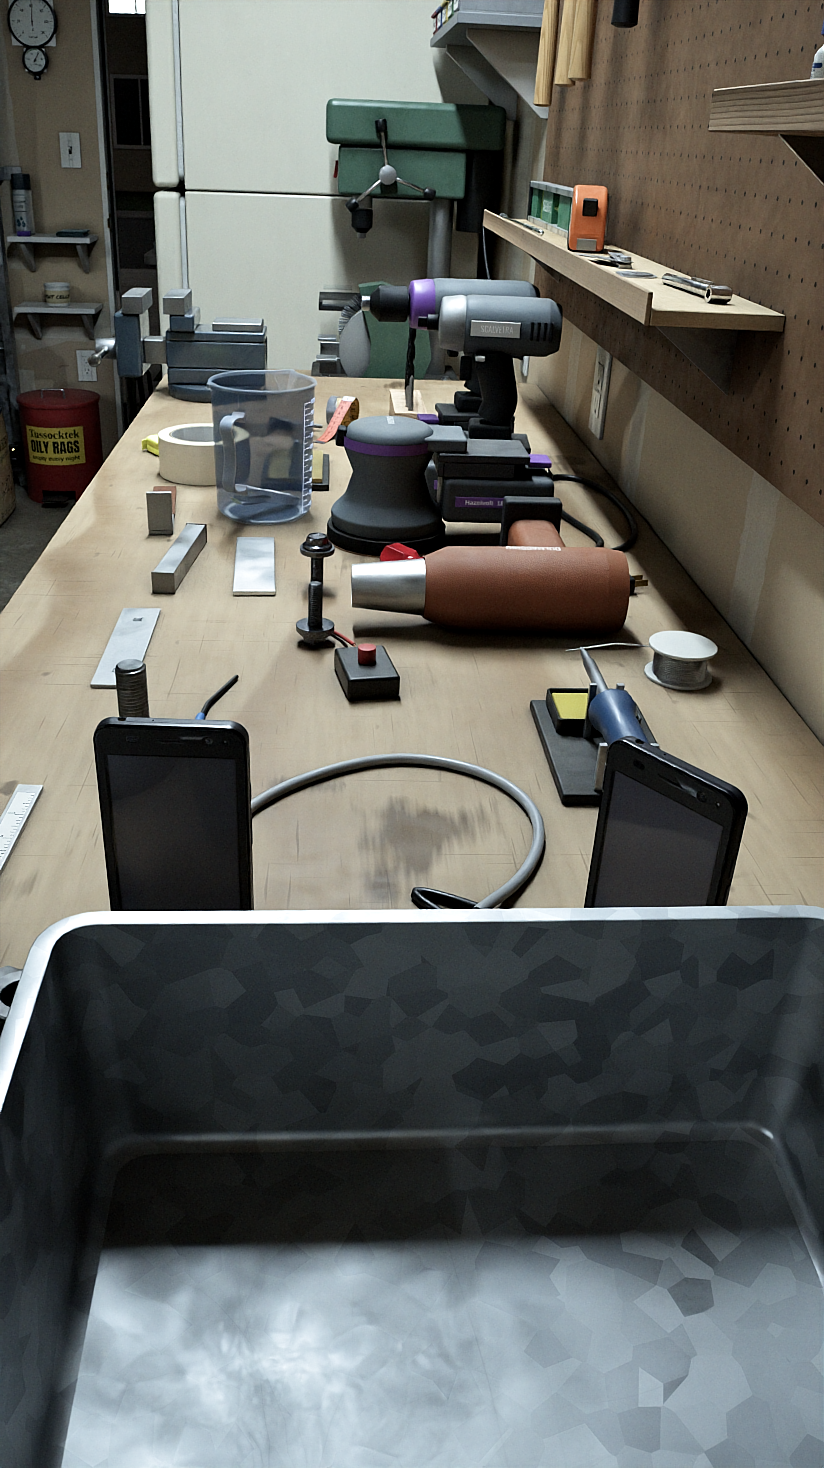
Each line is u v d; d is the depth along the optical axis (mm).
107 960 415
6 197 3935
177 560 1024
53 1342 363
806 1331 390
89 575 1034
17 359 4204
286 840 664
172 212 2338
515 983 432
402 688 851
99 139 3864
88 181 3926
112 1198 430
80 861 636
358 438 1081
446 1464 347
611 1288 404
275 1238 418
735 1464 349
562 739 772
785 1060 454
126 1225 420
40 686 829
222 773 509
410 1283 403
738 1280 408
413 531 1107
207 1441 350
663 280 963
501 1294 400
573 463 1462
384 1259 411
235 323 1681
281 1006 429
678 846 487
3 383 4193
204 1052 437
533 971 430
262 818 684
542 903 620
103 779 510
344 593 1019
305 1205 431
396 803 706
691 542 1105
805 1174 439
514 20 1706
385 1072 446
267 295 2429
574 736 777
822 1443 355
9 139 3846
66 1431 351
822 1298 402
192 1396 363
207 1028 432
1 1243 322
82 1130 419
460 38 1963
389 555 1056
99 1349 376
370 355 1948
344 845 662
